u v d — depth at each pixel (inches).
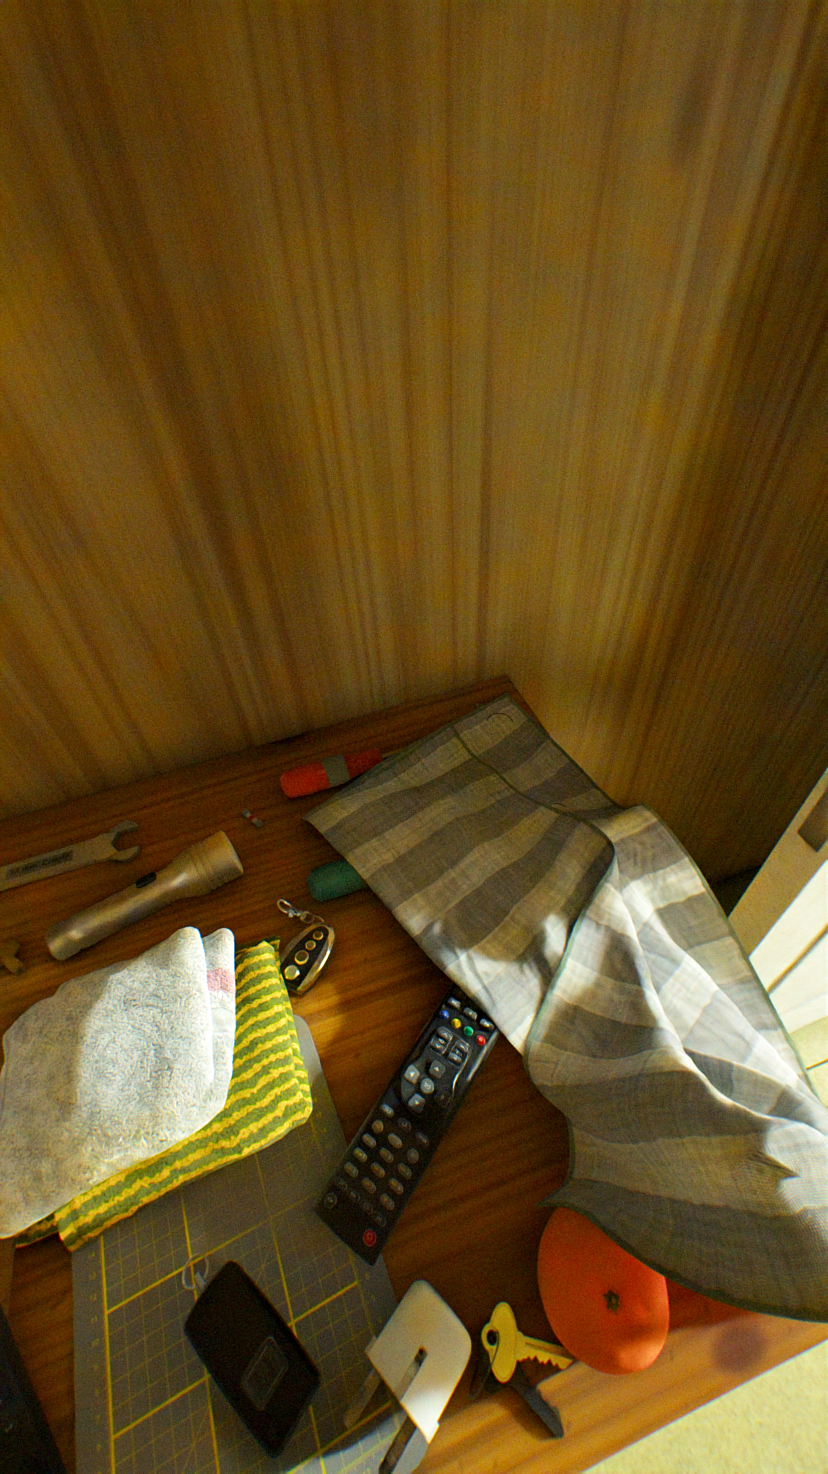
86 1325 14.71
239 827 24.22
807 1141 11.38
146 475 18.45
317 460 19.77
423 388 19.32
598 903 19.19
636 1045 16.30
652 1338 12.87
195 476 18.91
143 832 24.39
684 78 16.33
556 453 22.32
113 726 24.13
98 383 16.55
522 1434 13.17
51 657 21.37
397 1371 12.55
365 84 14.44
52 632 20.78
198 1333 14.03
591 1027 17.58
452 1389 12.71
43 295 15.05
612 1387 13.51
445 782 24.30
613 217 17.86
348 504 21.10
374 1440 13.18
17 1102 16.61
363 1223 14.86
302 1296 14.71
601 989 18.28
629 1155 14.41
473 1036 17.61
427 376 19.11
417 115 15.07
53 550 19.03
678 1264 12.53
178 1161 15.69
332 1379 13.79
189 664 23.35
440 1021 17.95
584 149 16.58
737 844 53.05
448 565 24.10
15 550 18.68
